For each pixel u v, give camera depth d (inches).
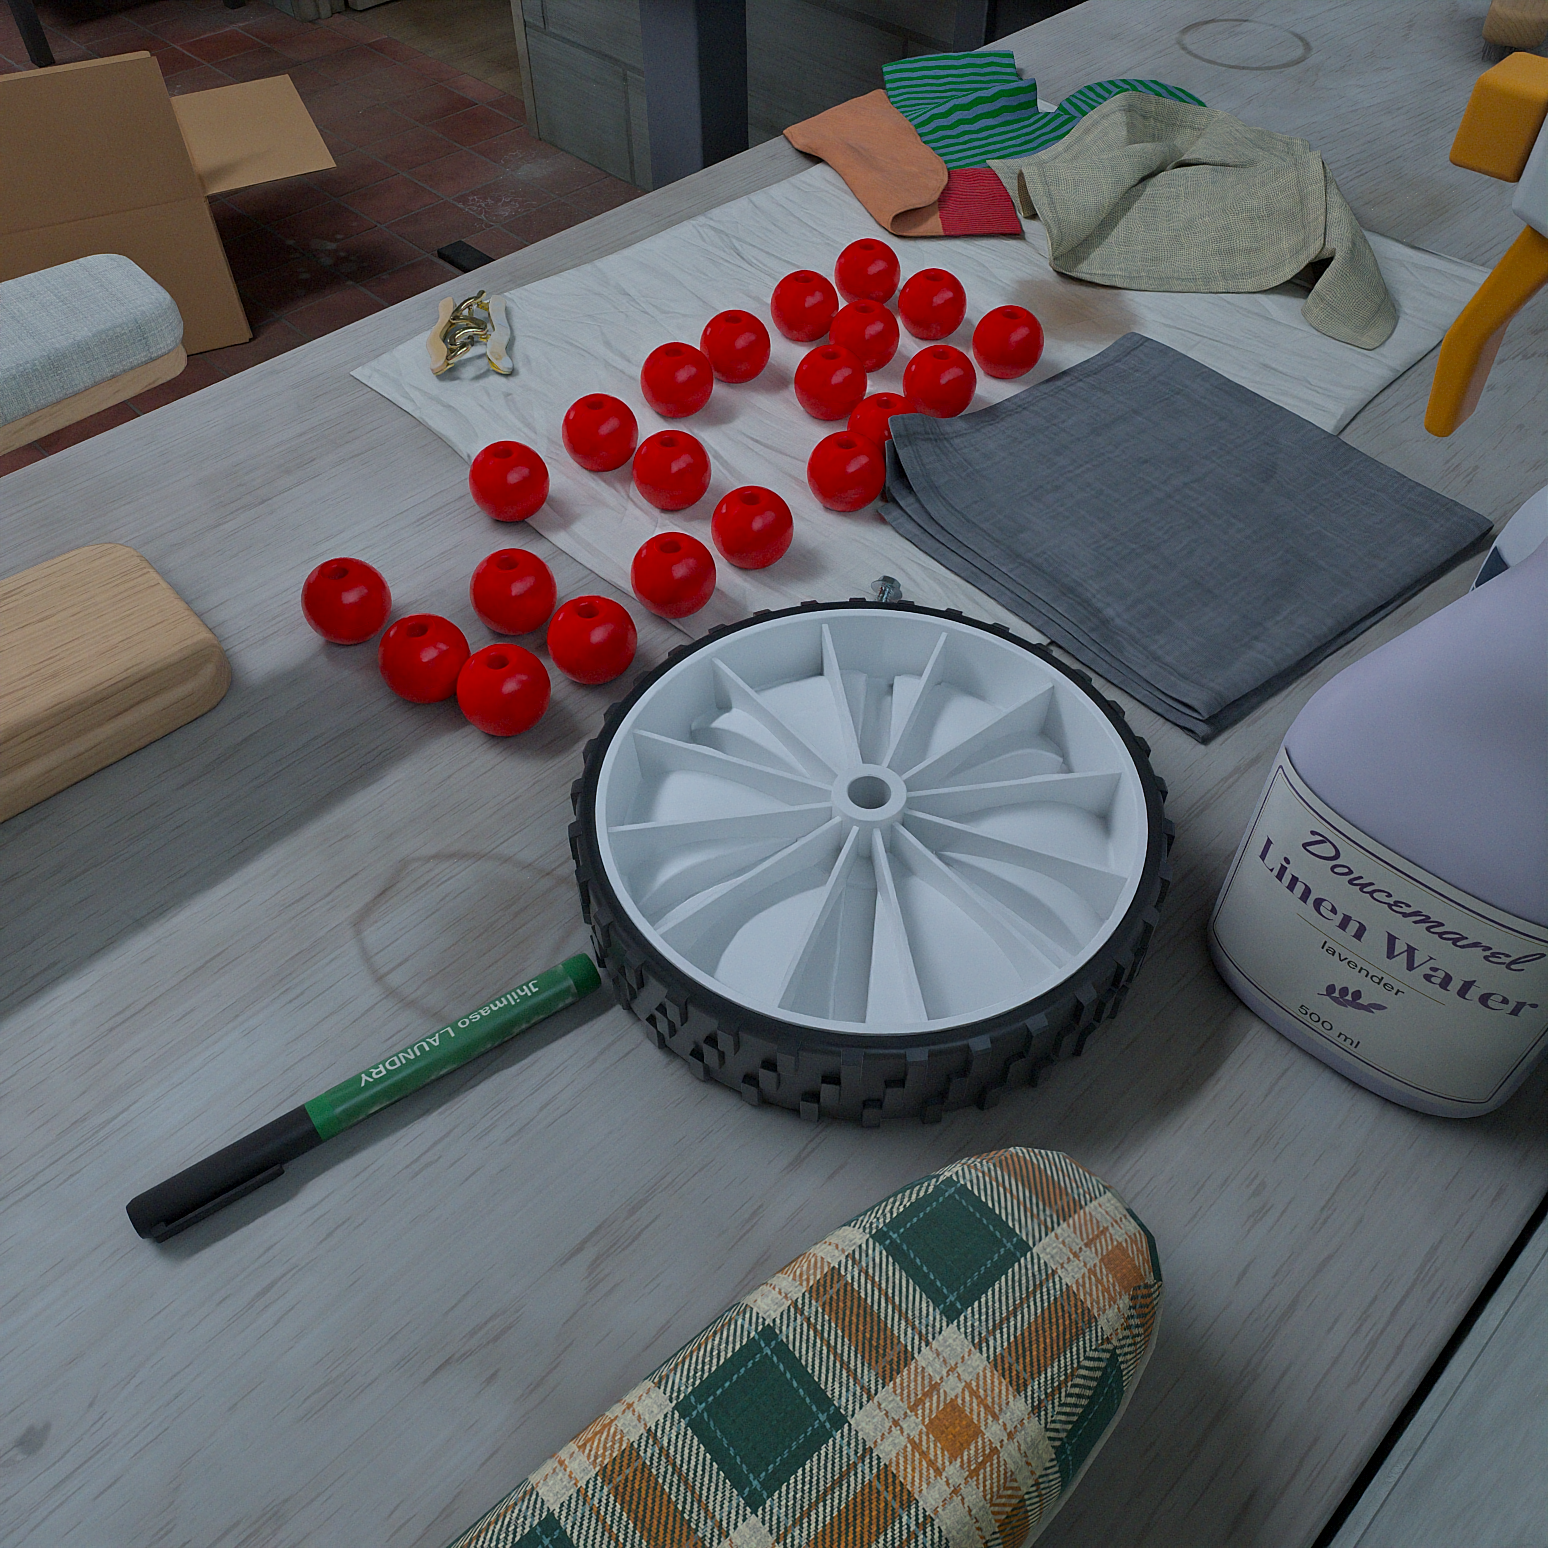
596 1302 13.25
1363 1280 13.34
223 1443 12.43
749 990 14.64
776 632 17.55
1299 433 22.34
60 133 76.80
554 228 99.98
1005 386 23.79
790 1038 13.49
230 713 18.65
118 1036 15.28
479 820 17.34
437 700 18.54
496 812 17.43
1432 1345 12.93
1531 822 11.46
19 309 15.97
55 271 16.56
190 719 18.43
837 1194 13.97
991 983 14.59
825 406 22.66
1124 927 14.34
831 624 17.67
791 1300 10.83
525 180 105.34
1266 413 22.70
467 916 16.34
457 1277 13.43
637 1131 14.46
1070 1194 11.71
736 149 78.85
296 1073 14.95
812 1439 10.15
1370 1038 13.99
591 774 15.83
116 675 18.26
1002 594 19.94
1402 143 30.15
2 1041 15.25
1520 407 23.29
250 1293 13.34
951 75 32.23
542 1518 9.81
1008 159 29.16
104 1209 13.93
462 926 16.24
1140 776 15.75
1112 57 33.47
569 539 21.02
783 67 86.45
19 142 76.27
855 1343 10.61
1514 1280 12.90
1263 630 19.32
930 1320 10.72
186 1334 13.08
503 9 128.93
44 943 16.13
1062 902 15.24
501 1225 13.78
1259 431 22.46
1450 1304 13.18
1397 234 27.38
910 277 24.55
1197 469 21.80
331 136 110.76
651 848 15.71
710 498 21.72
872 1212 11.60
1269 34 34.36
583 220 100.77
